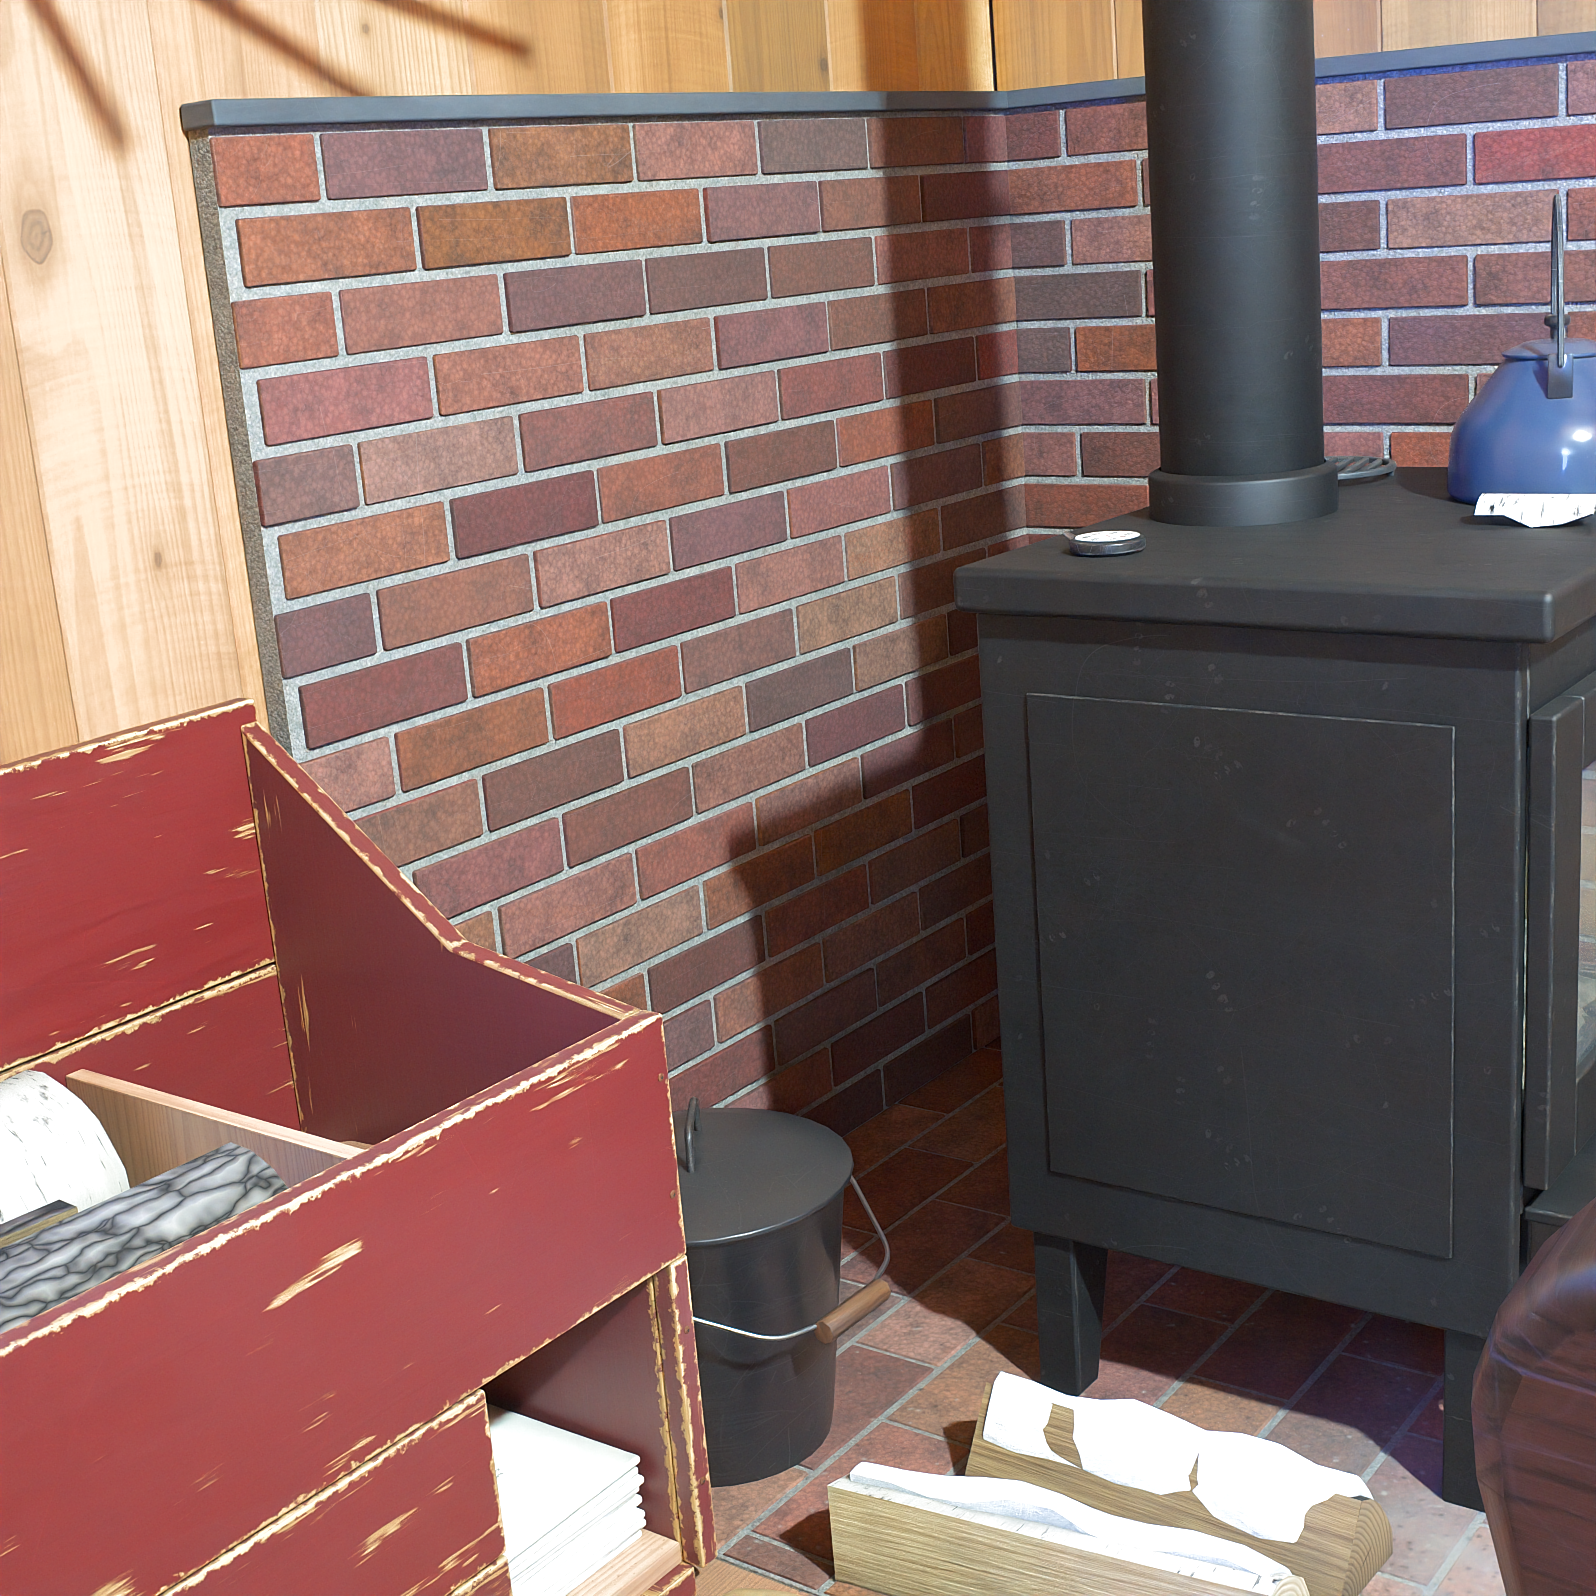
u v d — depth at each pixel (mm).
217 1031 1881
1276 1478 1744
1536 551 1724
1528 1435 235
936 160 2628
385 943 1826
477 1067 1796
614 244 2185
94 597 1769
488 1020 1772
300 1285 1405
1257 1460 1756
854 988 2654
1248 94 1873
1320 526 1926
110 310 1754
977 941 2877
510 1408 1888
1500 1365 234
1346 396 2573
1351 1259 1821
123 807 1781
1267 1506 1745
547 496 2139
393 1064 1861
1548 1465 235
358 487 1950
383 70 1961
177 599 1836
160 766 1807
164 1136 1691
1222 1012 1831
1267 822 1760
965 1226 2416
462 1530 1550
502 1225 1555
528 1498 1739
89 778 1751
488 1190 1540
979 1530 1710
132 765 1784
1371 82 2459
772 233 2385
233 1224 1368
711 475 2344
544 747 2179
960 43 2710
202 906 1856
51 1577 1265
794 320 2432
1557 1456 234
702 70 2318
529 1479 1766
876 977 2702
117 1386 1293
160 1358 1318
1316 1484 1729
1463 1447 1813
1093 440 2793
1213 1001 1834
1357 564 1727
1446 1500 1836
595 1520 1749
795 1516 1899
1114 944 1879
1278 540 1869
